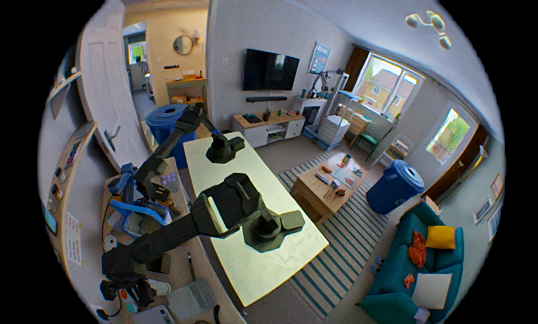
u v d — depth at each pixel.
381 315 0.545
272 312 0.789
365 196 1.914
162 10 1.101
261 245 0.533
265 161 2.073
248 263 0.478
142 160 1.062
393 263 0.864
